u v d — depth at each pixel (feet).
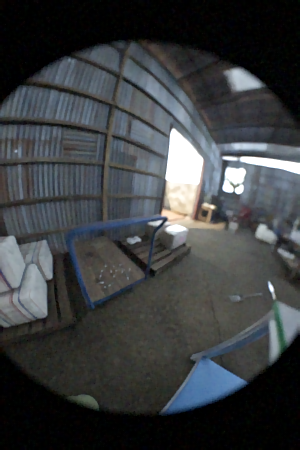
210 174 16.129
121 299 3.110
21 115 1.304
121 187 6.023
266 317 0.512
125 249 5.867
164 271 4.712
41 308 1.501
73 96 2.150
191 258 5.879
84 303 2.664
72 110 2.533
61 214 4.258
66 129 2.810
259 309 2.140
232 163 18.863
